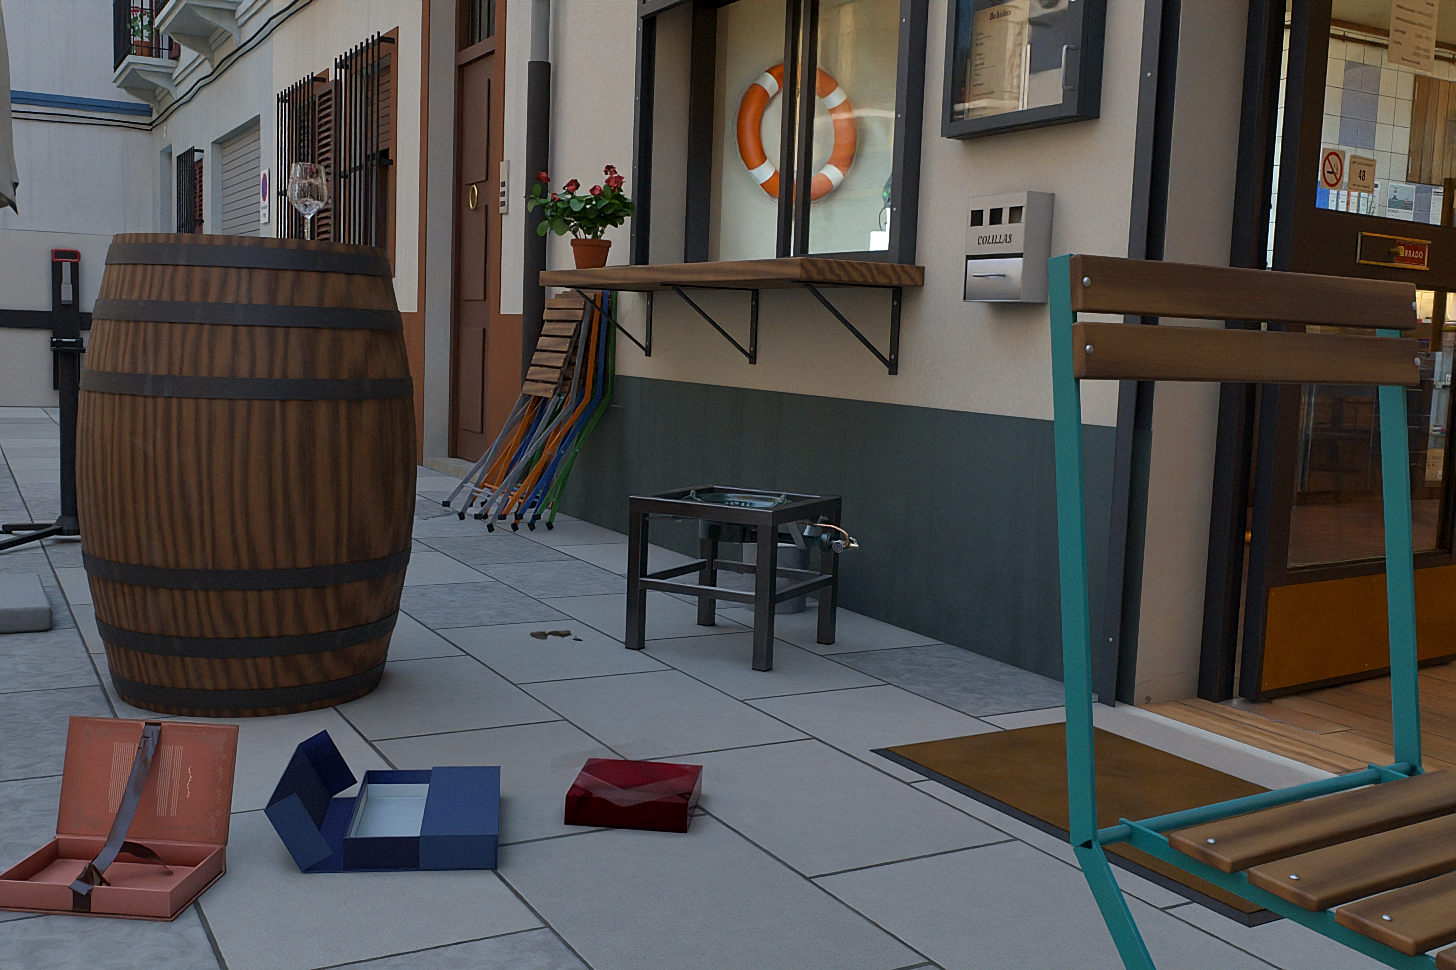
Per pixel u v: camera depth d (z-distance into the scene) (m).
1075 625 0.982
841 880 2.069
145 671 2.775
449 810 2.146
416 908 1.913
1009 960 1.822
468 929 1.853
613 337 5.510
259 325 2.678
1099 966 1.814
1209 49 3.039
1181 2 2.988
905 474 3.865
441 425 7.788
